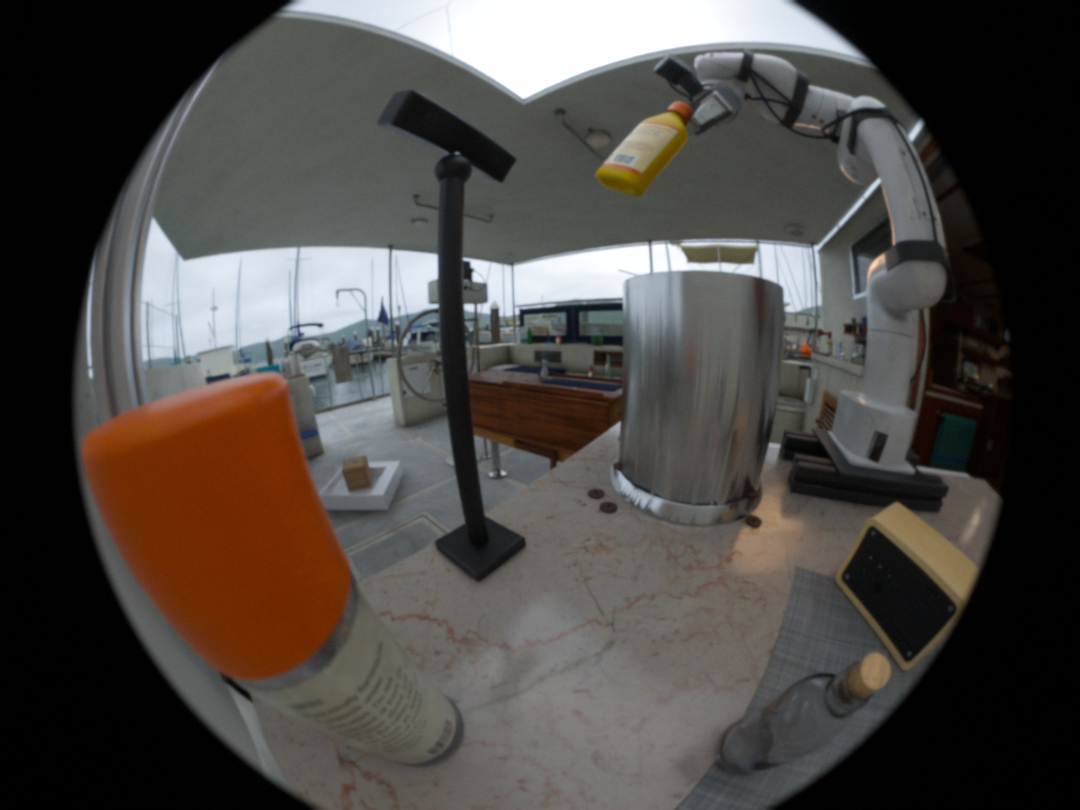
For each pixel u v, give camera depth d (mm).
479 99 740
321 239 1899
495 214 2217
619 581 188
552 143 1153
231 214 811
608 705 89
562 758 58
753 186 1223
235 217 871
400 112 92
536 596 178
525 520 273
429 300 1711
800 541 176
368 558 1092
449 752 54
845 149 111
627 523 259
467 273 1693
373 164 1073
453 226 158
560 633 145
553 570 205
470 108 796
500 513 285
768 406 217
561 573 201
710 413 223
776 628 106
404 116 96
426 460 2227
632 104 761
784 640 93
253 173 616
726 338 203
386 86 515
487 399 1603
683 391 233
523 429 1480
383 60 367
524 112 868
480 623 152
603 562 210
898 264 101
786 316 5296
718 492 236
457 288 171
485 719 81
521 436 1501
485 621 154
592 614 159
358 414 3570
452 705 82
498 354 4118
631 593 174
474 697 95
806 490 239
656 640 129
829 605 98
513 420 1511
